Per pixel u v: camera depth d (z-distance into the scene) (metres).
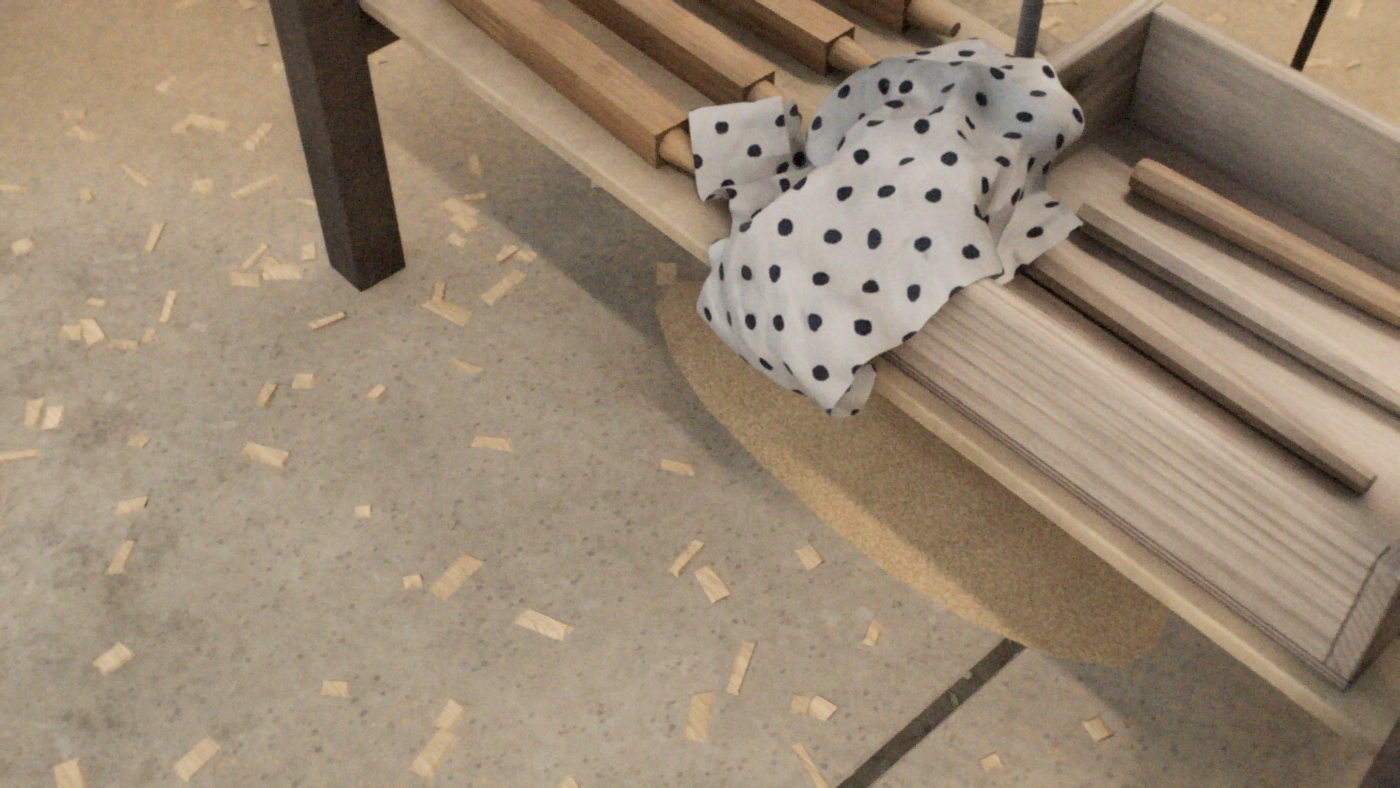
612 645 0.976
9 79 1.337
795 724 0.941
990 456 0.771
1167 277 0.829
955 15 1.003
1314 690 0.687
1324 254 0.827
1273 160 0.862
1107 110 0.902
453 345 1.139
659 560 1.018
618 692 0.955
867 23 0.997
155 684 0.958
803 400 1.083
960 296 0.740
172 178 1.256
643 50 0.975
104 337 1.141
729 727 0.940
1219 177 0.891
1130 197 0.880
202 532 1.032
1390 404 0.771
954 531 1.013
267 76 1.339
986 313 0.732
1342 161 0.830
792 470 1.061
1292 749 0.931
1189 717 0.944
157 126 1.297
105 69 1.345
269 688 0.957
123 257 1.198
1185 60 0.872
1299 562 0.664
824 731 0.938
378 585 1.005
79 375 1.120
